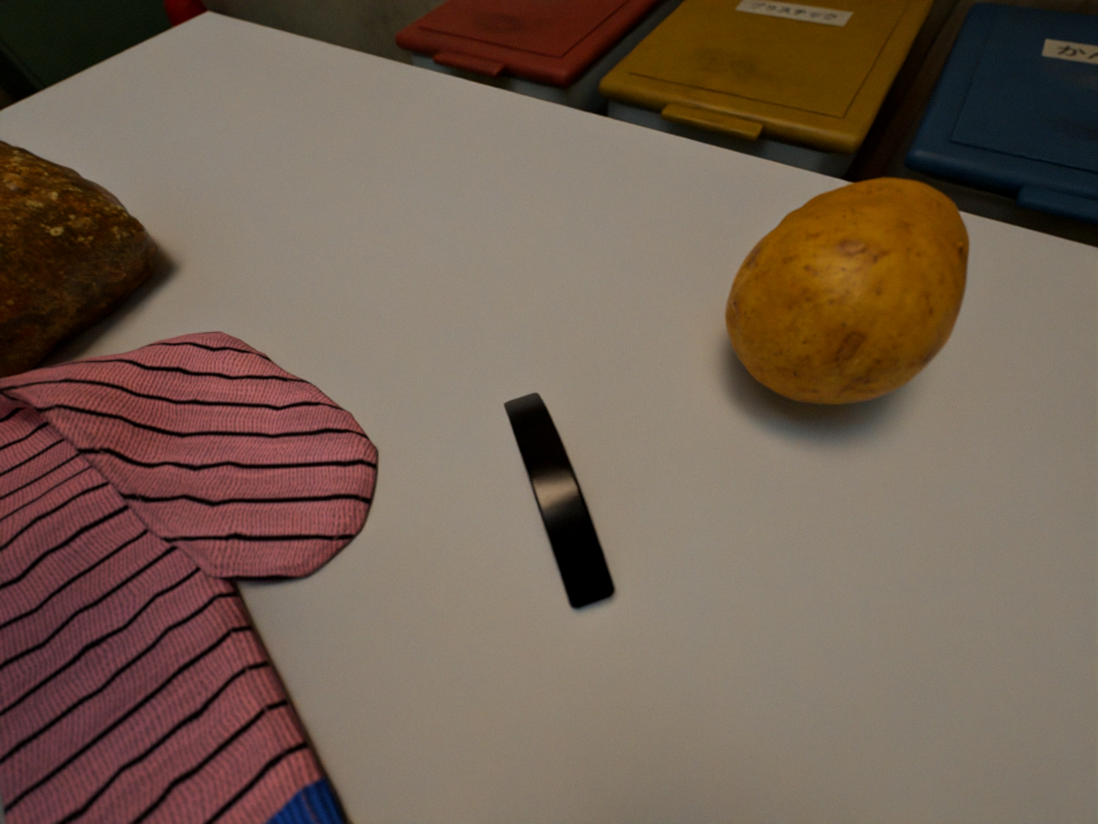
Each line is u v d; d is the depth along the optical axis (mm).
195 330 239
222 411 195
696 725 138
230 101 368
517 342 218
